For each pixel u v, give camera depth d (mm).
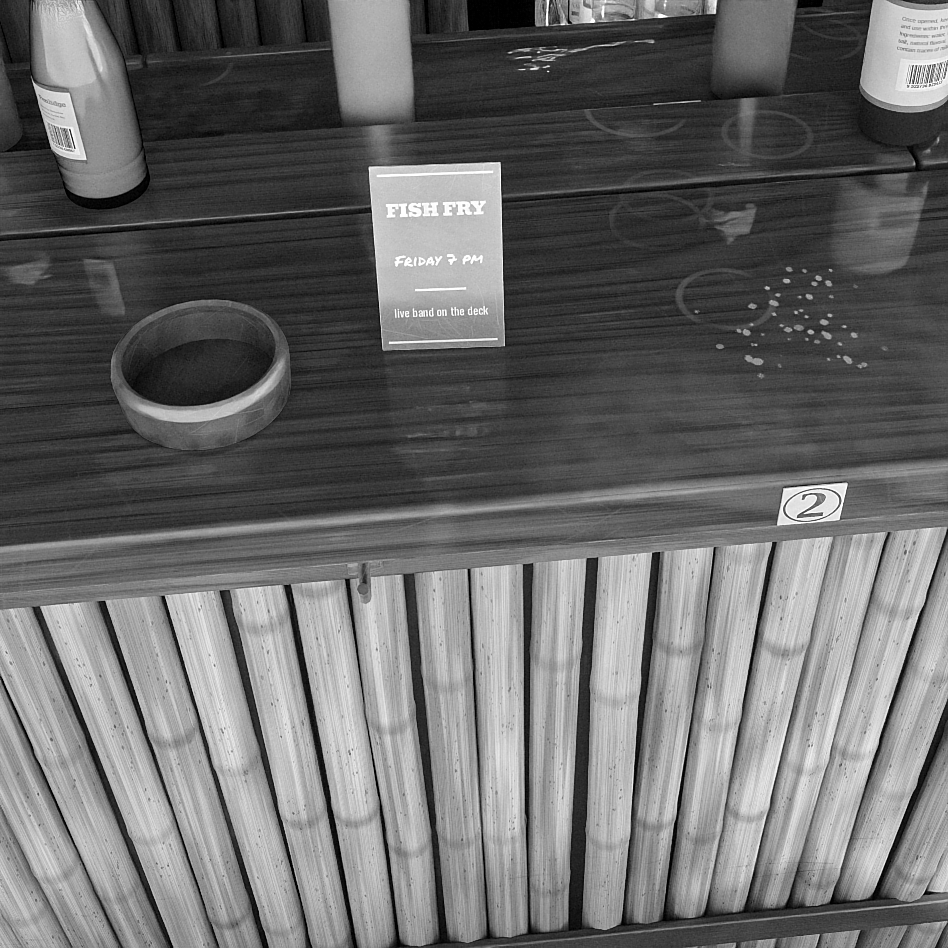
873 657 1120
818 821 1308
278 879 1285
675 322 871
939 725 1259
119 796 1158
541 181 984
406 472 785
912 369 834
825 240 927
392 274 832
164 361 849
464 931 1368
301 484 781
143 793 1157
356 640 1095
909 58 947
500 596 1016
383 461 792
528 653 1127
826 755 1220
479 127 1036
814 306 879
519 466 786
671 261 915
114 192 967
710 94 1135
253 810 1198
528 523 779
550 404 822
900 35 939
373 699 1093
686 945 1417
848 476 778
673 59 1175
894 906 1400
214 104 1145
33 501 777
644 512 782
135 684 1059
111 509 771
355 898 1315
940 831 1308
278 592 1004
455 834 1239
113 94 924
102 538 759
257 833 1223
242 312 843
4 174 1009
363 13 1017
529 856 1314
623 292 894
